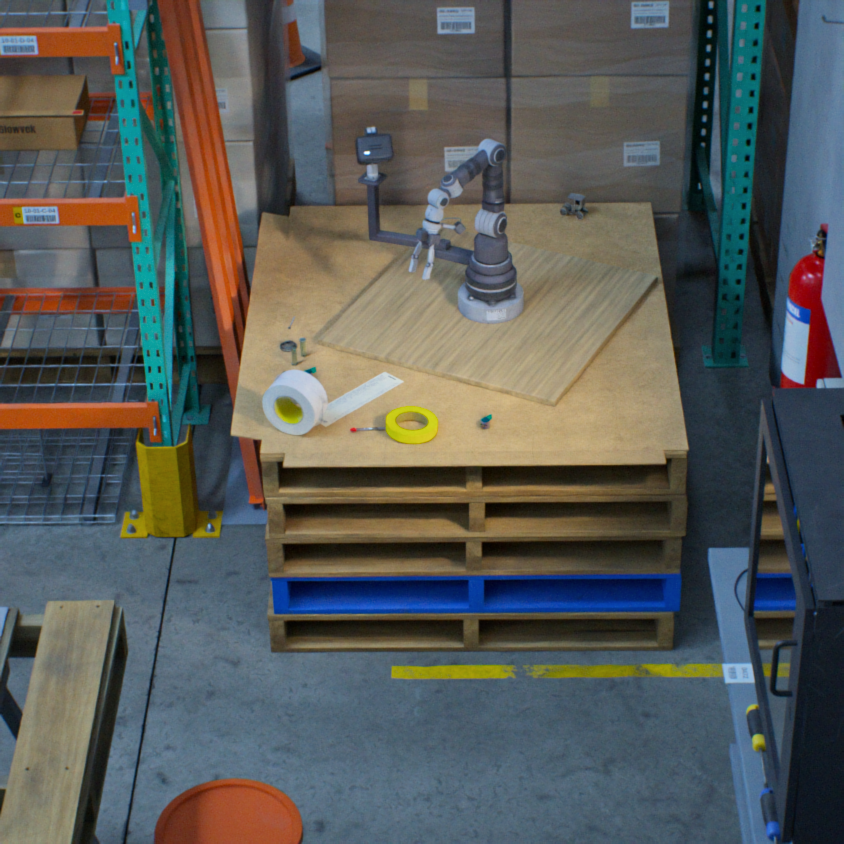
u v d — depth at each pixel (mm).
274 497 5417
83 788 4242
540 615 5603
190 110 5513
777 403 3684
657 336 5749
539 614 5602
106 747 4494
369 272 6047
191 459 6026
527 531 5458
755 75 6289
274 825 4673
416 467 5481
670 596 5571
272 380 5615
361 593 5659
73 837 4127
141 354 6666
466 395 5541
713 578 4457
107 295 6384
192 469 6046
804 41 5953
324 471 5475
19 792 4209
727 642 4291
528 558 5567
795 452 3568
